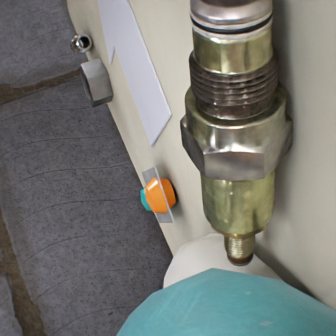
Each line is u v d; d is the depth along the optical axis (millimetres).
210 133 179
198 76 175
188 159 319
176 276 271
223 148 181
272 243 242
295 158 198
